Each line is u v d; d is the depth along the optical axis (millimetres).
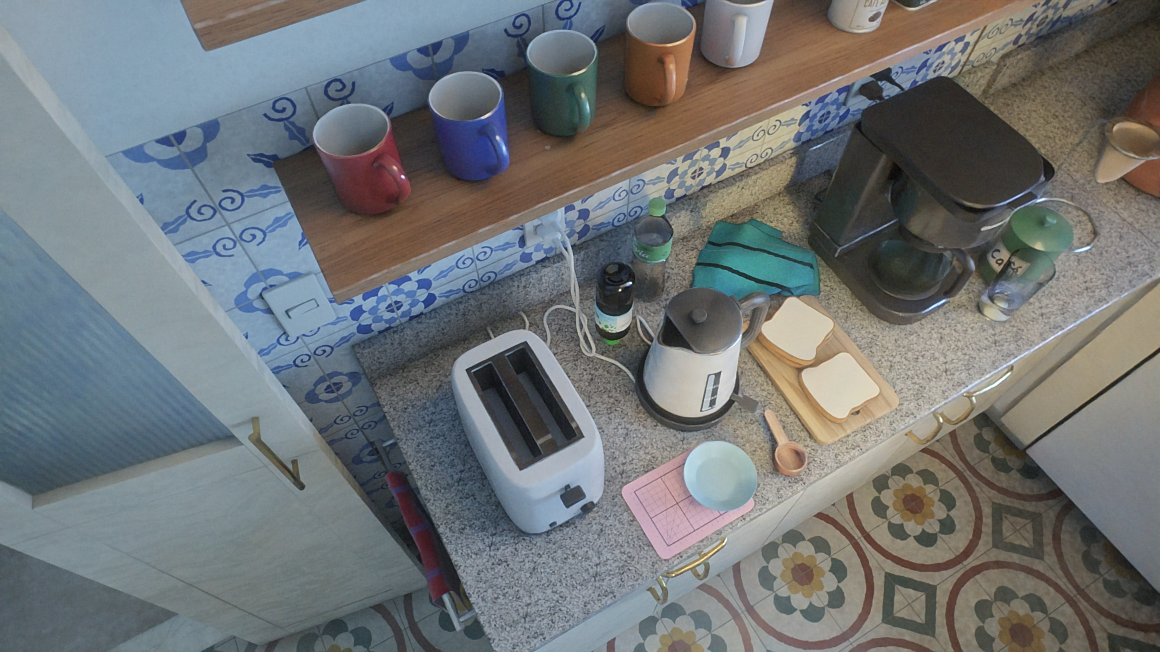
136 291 736
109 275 707
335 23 771
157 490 1071
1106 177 1319
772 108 905
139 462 1035
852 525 2044
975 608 1925
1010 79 1658
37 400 961
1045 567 1979
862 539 2023
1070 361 1780
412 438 1229
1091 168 1542
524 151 864
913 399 1260
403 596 1953
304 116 838
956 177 1081
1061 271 1401
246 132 816
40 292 840
